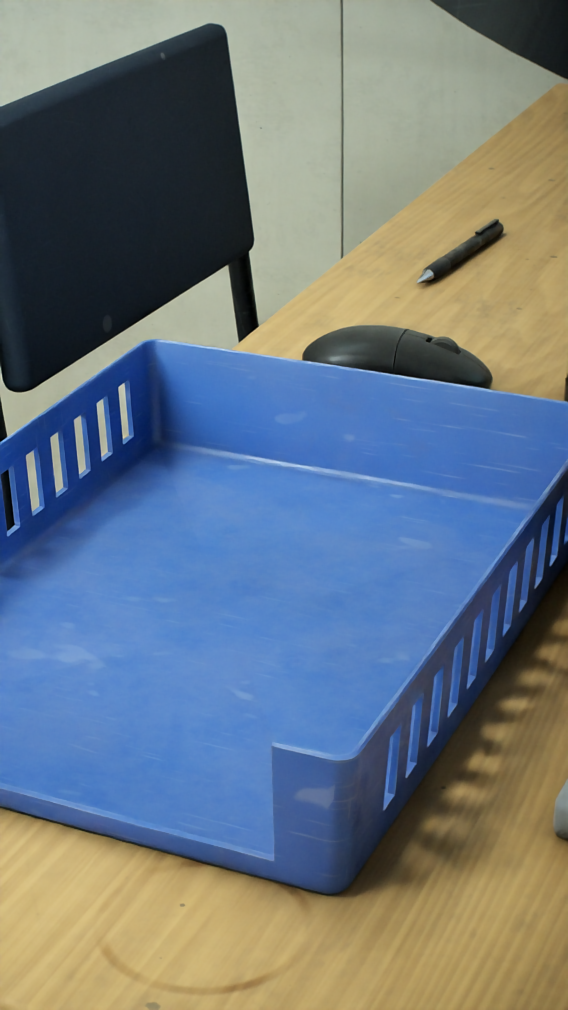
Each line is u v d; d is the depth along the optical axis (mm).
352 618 870
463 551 925
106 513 980
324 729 786
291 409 1008
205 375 1026
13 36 2125
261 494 993
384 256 1351
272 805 738
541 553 863
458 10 453
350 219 2033
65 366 1513
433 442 976
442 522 955
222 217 1712
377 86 1954
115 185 1552
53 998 645
